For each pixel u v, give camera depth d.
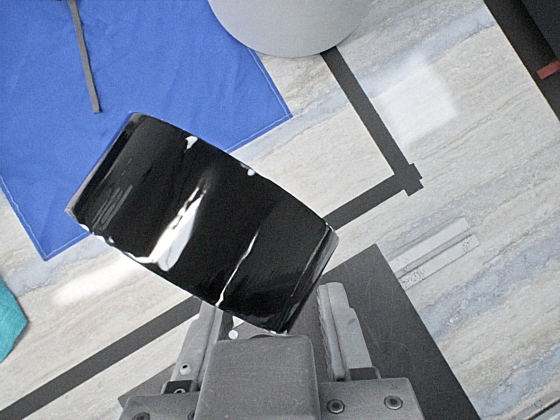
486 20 0.560
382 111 0.549
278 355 0.097
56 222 0.531
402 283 0.493
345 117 0.548
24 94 0.541
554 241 0.542
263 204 0.146
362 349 0.134
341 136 0.546
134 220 0.141
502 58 0.557
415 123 0.549
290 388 0.087
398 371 0.480
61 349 0.521
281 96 0.547
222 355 0.098
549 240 0.542
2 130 0.537
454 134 0.549
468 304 0.534
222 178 0.143
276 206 0.148
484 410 0.525
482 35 0.559
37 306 0.524
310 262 0.165
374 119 0.548
